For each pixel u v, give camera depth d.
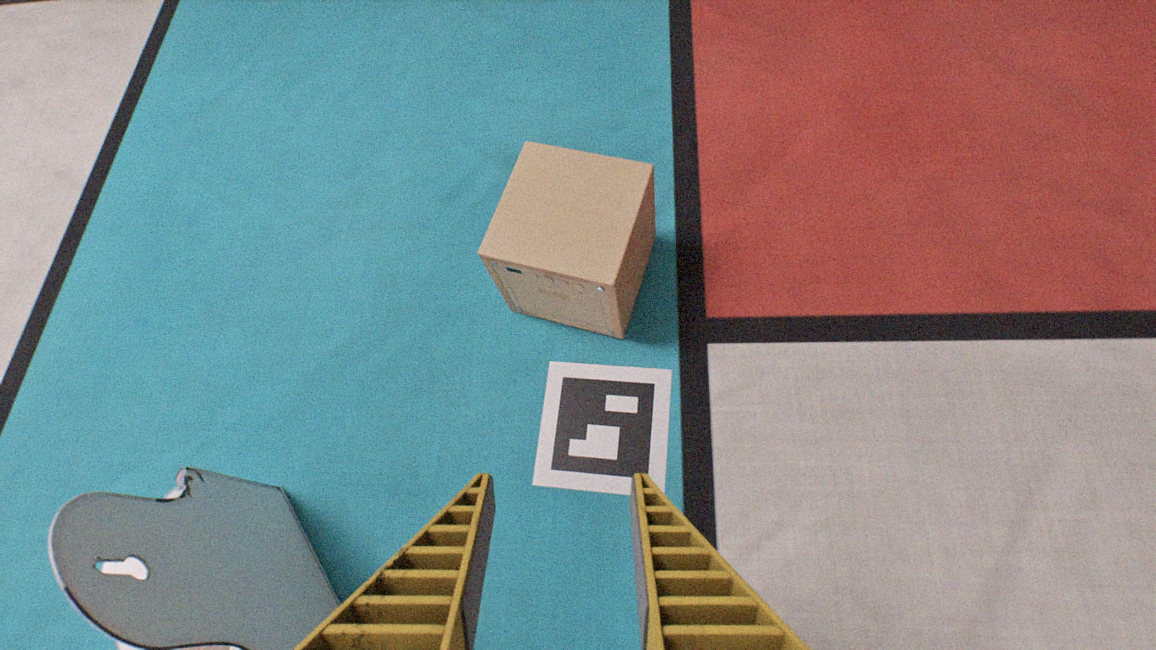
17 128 0.566
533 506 0.372
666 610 0.156
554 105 0.495
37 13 0.633
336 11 0.575
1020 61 0.455
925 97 0.453
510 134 0.489
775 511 0.353
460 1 0.559
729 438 0.373
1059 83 0.443
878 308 0.394
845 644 0.323
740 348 0.395
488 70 0.520
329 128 0.517
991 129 0.435
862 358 0.382
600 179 0.359
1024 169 0.420
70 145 0.548
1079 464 0.343
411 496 0.384
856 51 0.478
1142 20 0.456
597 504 0.368
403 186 0.482
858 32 0.486
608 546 0.357
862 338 0.387
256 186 0.501
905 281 0.399
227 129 0.532
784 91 0.472
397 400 0.411
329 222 0.477
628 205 0.349
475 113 0.503
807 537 0.346
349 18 0.569
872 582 0.333
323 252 0.467
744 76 0.483
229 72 0.560
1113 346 0.366
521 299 0.398
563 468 0.378
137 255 0.489
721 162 0.453
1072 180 0.412
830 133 0.451
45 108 0.573
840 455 0.361
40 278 0.492
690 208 0.441
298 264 0.465
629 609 0.343
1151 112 0.425
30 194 0.531
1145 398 0.352
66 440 0.430
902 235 0.412
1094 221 0.398
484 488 0.196
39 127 0.563
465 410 0.402
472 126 0.498
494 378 0.408
